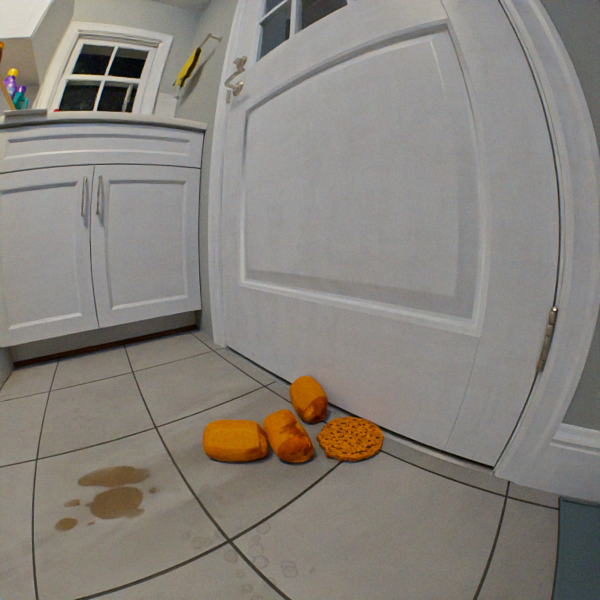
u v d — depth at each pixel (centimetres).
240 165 68.4
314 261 53.1
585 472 13.4
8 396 30.9
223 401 55.6
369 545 20.5
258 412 52.4
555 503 14.9
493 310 28.9
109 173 61.3
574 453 16.0
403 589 12.8
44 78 44.2
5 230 35.7
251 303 72.1
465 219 30.7
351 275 47.0
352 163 42.5
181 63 106.5
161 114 111.8
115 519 18.4
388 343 42.8
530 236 23.3
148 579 11.5
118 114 55.0
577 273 17.8
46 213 47.2
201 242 92.9
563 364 19.8
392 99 33.4
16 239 39.8
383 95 34.3
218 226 80.0
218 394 58.4
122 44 73.2
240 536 22.0
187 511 24.4
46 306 52.1
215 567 16.3
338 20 33.8
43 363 53.9
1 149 25.6
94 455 28.8
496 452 28.0
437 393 36.6
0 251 35.2
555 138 16.1
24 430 24.7
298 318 58.7
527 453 22.7
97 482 23.4
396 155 36.1
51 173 44.4
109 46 68.0
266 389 62.4
